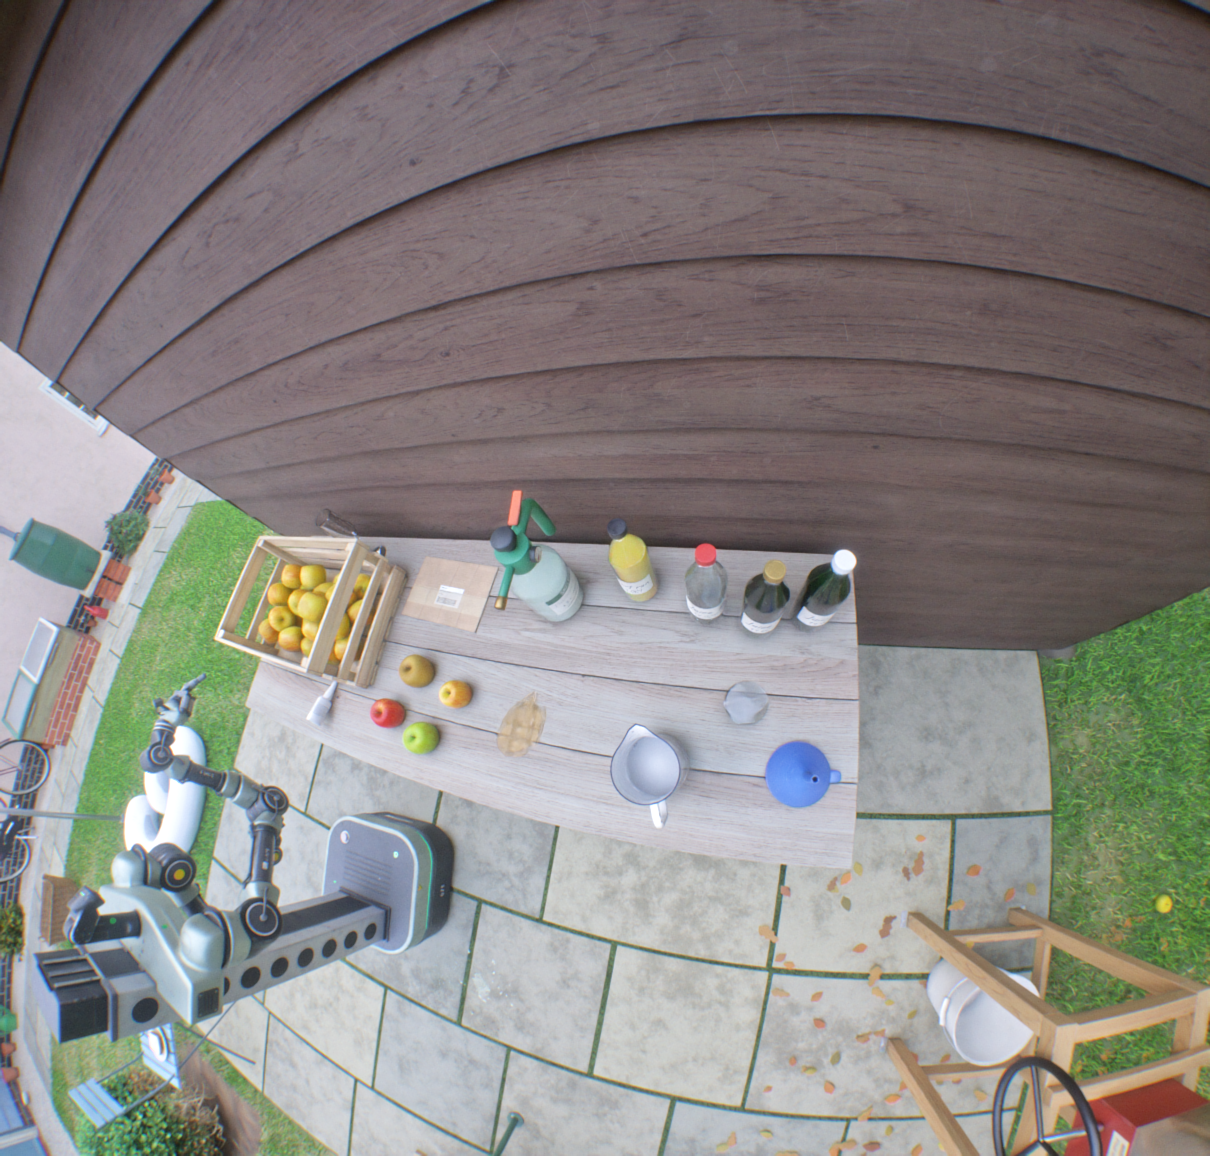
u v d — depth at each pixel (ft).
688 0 0.494
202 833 5.272
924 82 0.514
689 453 2.051
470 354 1.629
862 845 3.593
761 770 2.091
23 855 6.006
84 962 1.068
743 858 1.897
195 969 1.379
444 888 4.102
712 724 2.272
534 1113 2.743
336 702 2.914
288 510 3.601
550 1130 2.606
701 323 1.347
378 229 1.113
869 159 0.734
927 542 2.341
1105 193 0.525
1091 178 0.516
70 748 7.522
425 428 2.148
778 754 2.068
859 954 3.051
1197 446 0.986
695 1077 2.752
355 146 0.833
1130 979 1.150
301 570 3.093
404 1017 3.521
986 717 3.776
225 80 0.562
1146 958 1.776
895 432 1.586
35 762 7.346
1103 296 0.763
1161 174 0.396
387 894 3.656
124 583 10.385
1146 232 0.534
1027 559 2.216
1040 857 2.884
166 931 1.494
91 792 6.431
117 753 6.764
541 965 3.689
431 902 3.812
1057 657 3.779
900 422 1.532
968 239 0.814
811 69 0.574
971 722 3.811
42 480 8.105
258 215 1.002
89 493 9.886
